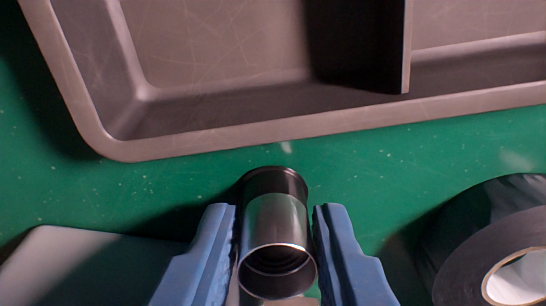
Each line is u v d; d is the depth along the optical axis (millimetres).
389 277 164
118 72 103
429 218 147
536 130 128
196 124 97
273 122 93
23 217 140
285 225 103
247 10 102
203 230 105
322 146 128
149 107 111
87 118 90
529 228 126
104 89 95
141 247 139
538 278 150
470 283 139
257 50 107
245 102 104
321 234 102
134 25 103
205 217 113
